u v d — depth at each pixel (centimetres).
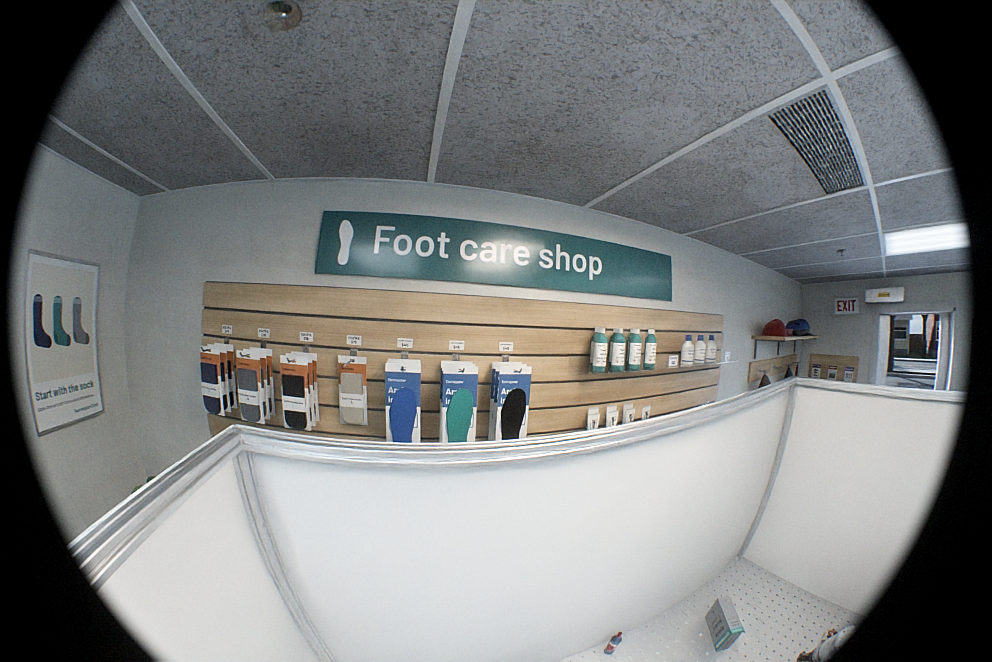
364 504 41.3
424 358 96.3
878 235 48.6
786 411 83.2
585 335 111.2
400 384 83.3
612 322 114.5
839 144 28.2
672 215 106.0
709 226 108.4
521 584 48.5
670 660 37.9
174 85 24.3
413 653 40.4
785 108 30.0
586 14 28.4
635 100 47.0
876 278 95.3
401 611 41.1
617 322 115.2
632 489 55.9
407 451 41.0
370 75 43.7
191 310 74.7
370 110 55.4
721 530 71.0
